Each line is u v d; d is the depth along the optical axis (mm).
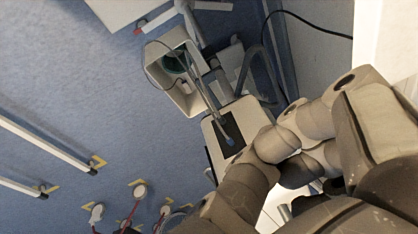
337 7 716
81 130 1868
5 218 2434
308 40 1029
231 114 507
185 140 2243
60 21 1305
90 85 1616
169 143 2220
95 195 2523
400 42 158
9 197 2223
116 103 1768
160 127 2048
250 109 493
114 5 494
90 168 2046
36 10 1243
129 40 1465
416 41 161
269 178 102
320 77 1098
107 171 2293
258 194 91
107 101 1737
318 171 103
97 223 2947
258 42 1689
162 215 2870
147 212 3051
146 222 3241
